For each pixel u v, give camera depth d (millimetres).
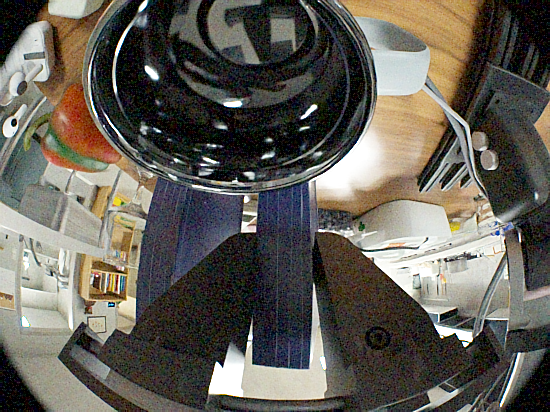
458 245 991
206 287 61
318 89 86
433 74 84
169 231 97
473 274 1090
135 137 67
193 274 68
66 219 461
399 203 298
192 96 102
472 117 81
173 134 89
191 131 99
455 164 169
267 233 93
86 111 75
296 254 86
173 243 94
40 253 1373
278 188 96
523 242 52
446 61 68
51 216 390
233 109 120
